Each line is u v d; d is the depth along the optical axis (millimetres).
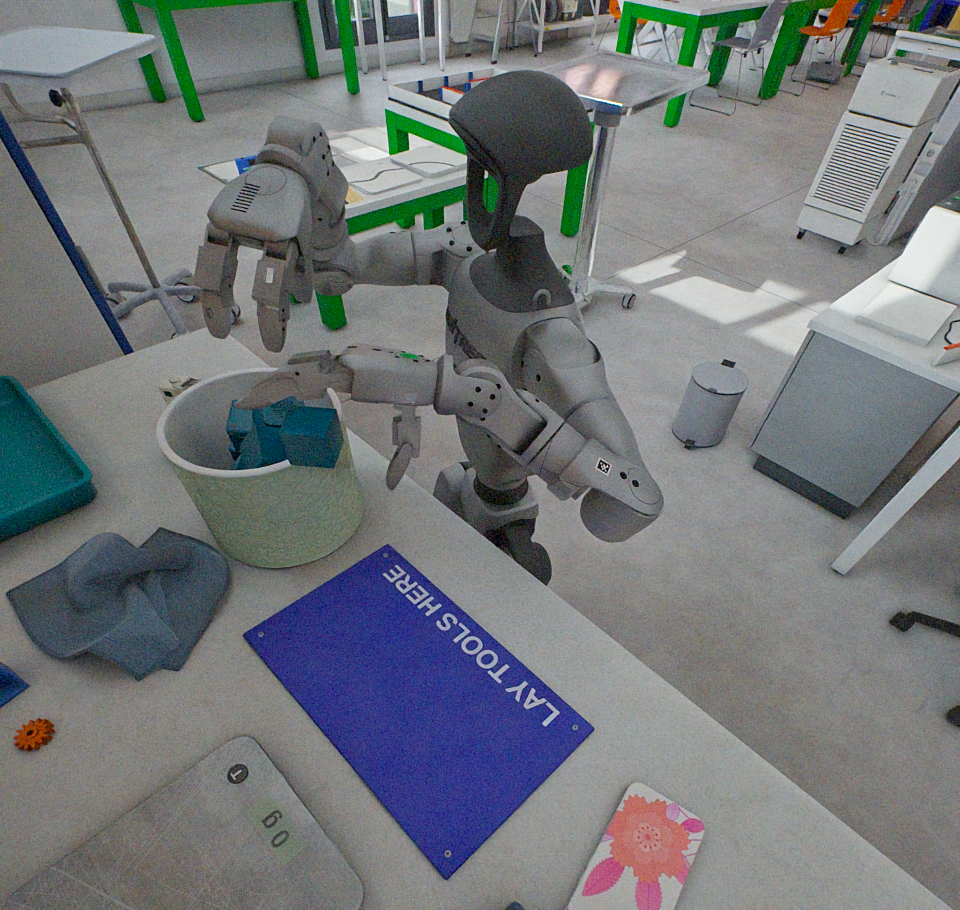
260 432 553
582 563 1825
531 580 673
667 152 4443
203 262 505
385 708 561
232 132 4291
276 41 5023
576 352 597
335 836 491
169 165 3817
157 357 923
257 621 622
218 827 472
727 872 487
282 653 593
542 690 580
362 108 4820
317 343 2553
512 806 508
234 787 492
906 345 1621
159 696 564
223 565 651
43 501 667
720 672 1600
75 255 868
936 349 1614
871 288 1835
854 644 1678
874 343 1620
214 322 533
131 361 913
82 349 944
